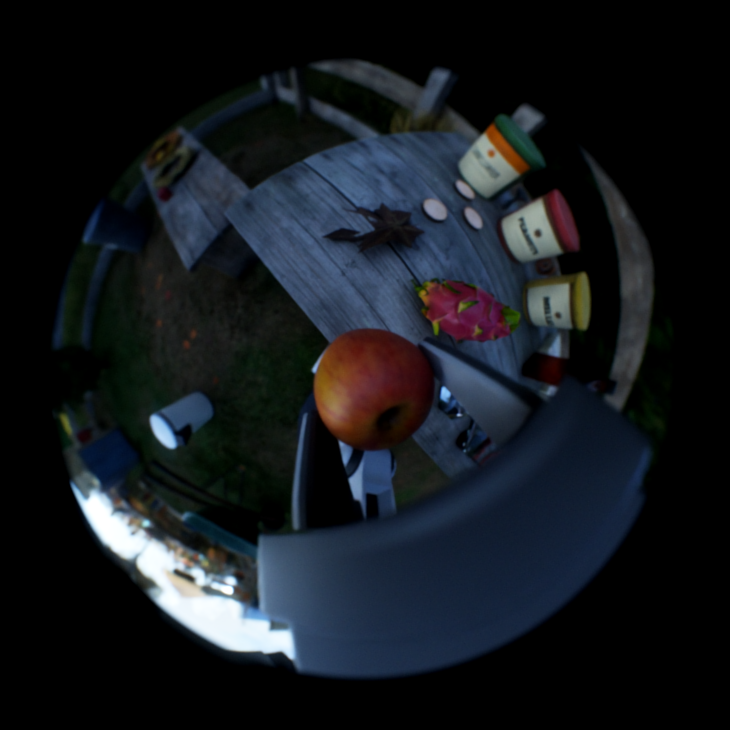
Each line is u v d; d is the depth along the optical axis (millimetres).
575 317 119
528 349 256
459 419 262
